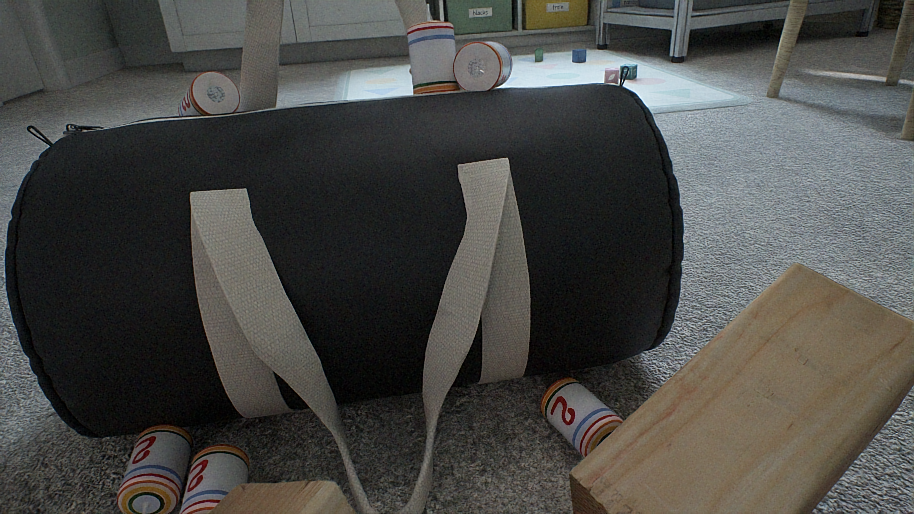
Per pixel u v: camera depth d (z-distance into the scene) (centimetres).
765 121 123.6
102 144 41.3
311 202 39.4
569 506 40.0
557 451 44.5
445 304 40.1
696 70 179.7
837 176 92.5
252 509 29.5
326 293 39.5
